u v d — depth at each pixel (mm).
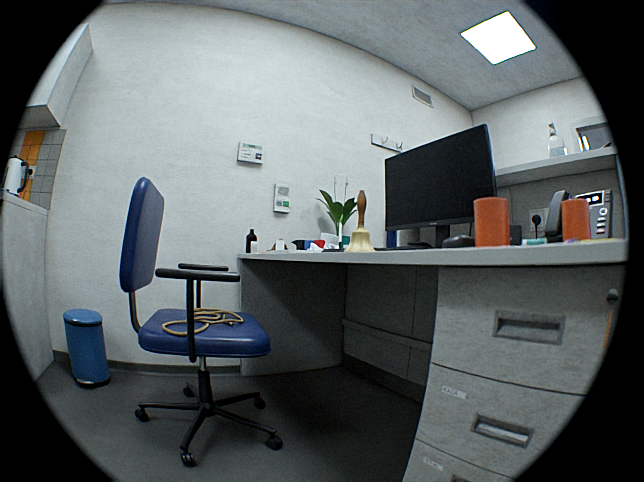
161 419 902
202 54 1567
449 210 918
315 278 1842
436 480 402
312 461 782
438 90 2704
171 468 598
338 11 1725
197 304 1243
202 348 778
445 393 463
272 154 1782
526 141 2323
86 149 1222
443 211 942
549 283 316
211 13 1582
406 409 1174
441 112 2671
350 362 1814
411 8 1564
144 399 1029
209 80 1596
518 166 775
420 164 1048
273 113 1797
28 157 982
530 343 328
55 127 1088
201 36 1557
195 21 1527
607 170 517
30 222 862
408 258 504
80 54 993
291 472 708
